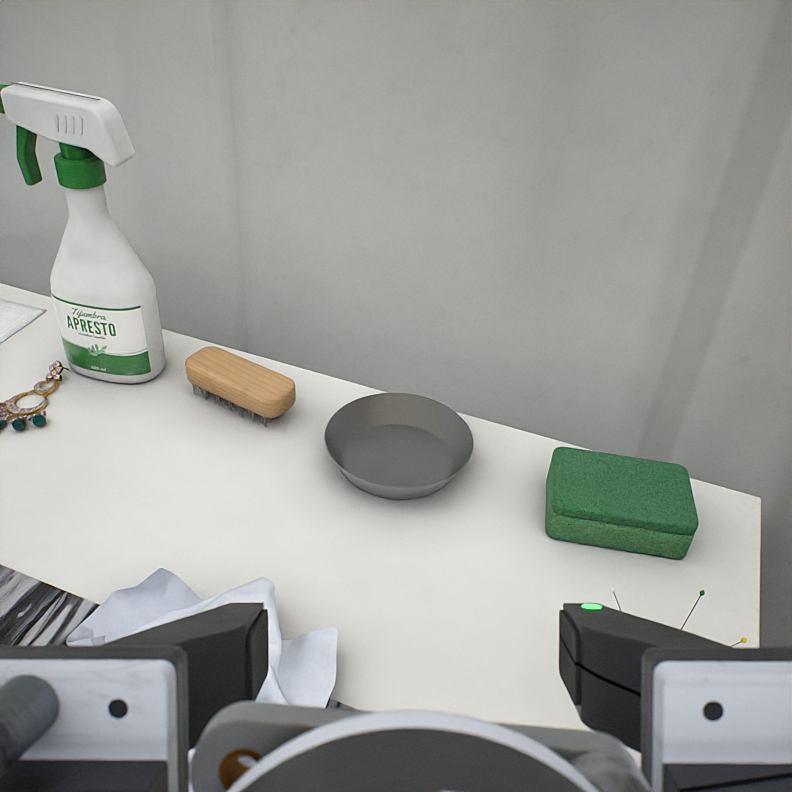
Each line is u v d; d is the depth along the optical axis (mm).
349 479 543
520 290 629
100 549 488
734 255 555
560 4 505
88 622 415
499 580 487
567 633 172
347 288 690
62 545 489
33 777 105
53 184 764
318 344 739
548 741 91
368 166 617
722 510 552
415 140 592
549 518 512
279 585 473
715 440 642
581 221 580
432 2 533
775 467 636
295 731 90
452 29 538
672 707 107
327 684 406
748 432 627
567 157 558
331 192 643
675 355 613
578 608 177
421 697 417
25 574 468
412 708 412
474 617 462
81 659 113
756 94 495
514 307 640
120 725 109
